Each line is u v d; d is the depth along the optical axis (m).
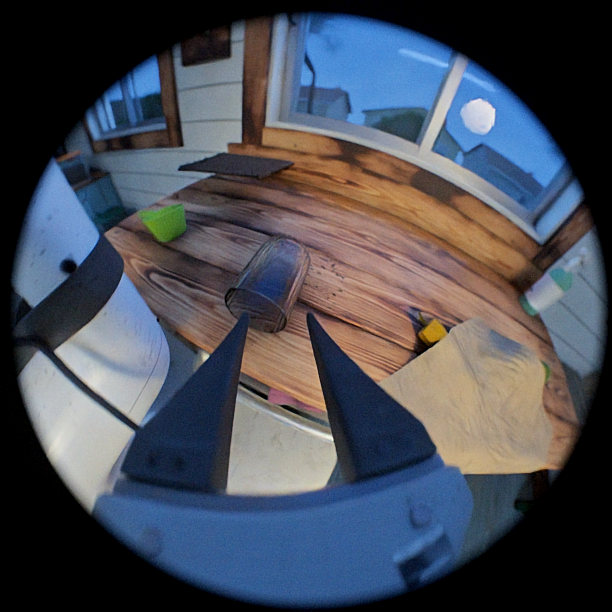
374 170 0.403
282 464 0.254
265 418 0.294
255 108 0.356
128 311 0.070
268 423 0.290
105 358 0.061
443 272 0.341
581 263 0.202
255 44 0.219
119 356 0.066
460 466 0.156
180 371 0.310
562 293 0.252
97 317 0.054
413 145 0.360
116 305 0.062
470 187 0.335
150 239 0.275
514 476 0.704
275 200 0.395
